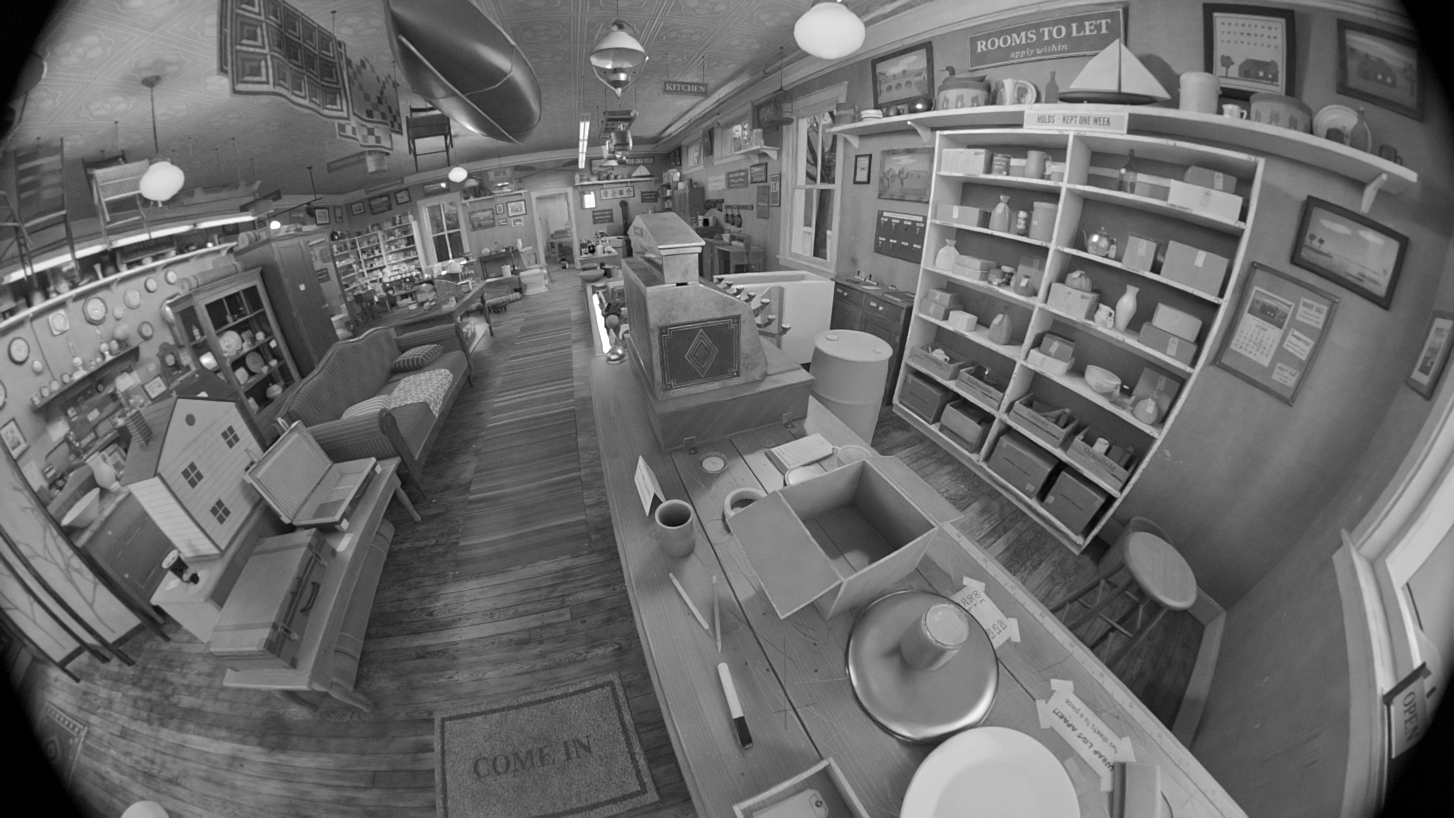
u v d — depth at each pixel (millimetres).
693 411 841
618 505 717
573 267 8890
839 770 271
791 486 596
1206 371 847
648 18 1926
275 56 470
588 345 3902
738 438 926
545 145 6215
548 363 3488
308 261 2350
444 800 546
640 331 901
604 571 1497
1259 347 592
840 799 262
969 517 1705
